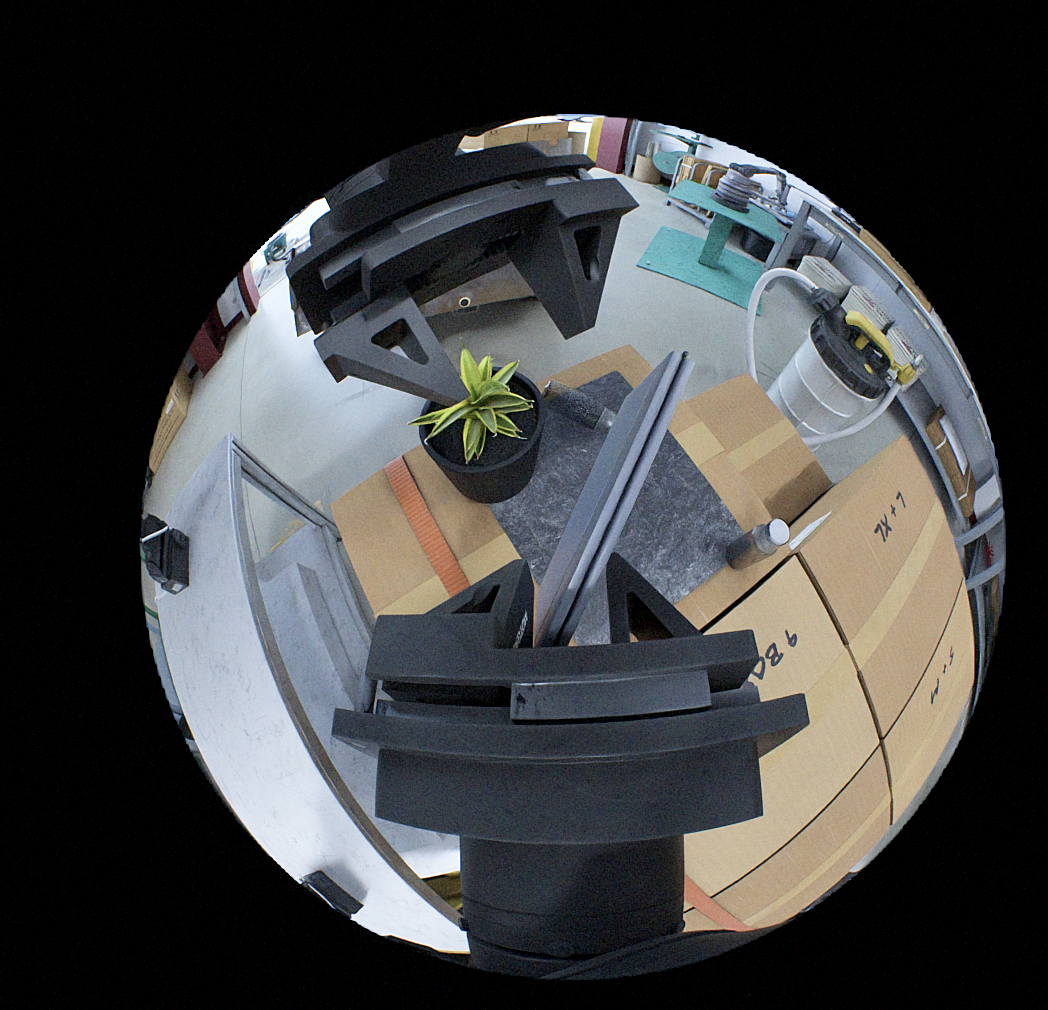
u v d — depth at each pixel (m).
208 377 1.335
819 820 0.364
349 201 0.053
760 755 0.089
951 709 0.406
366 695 0.083
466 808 0.064
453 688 0.089
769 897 0.320
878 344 0.657
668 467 0.474
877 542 0.477
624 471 0.118
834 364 0.772
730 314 1.537
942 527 0.505
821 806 0.371
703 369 1.418
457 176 0.064
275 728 0.382
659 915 0.051
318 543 0.928
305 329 1.250
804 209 0.893
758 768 0.066
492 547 0.437
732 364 1.443
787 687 0.417
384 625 0.090
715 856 0.354
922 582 0.468
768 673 0.420
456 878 0.832
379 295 0.111
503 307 1.443
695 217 1.859
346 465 1.225
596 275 0.111
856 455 1.394
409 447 1.254
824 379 0.845
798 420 1.033
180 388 1.041
